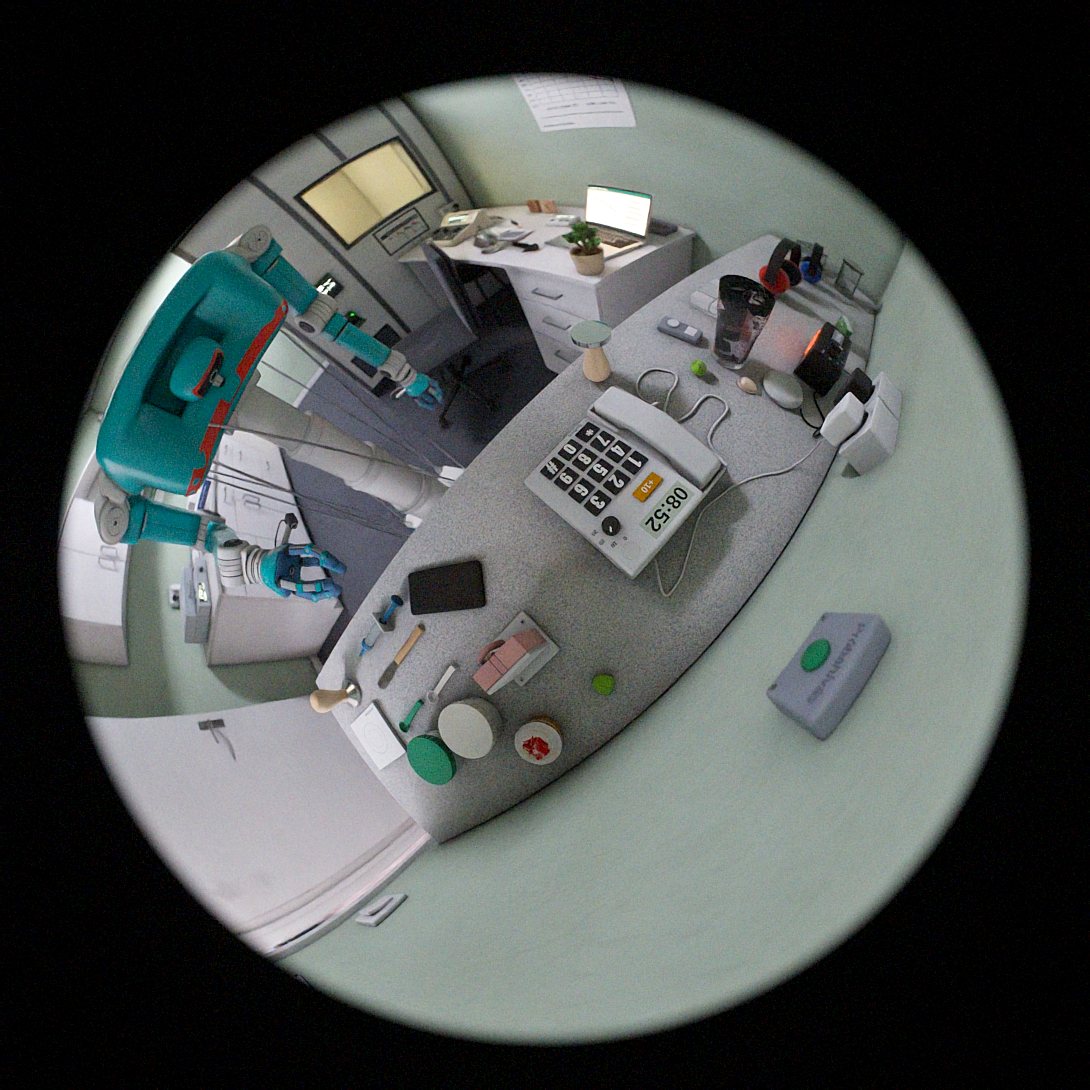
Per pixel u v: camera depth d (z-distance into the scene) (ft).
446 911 0.471
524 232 2.555
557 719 1.259
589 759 1.177
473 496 1.507
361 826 2.760
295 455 1.662
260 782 2.020
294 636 4.527
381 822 3.086
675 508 1.068
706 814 0.379
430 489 3.113
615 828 0.552
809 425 1.080
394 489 2.700
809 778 0.248
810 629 0.553
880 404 0.476
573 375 1.459
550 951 0.202
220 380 0.762
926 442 0.273
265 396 1.211
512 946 0.242
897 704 0.173
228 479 3.973
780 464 1.126
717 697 0.755
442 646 1.448
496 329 5.330
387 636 1.548
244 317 0.665
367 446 2.292
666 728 0.872
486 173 2.079
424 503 3.115
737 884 0.174
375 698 1.530
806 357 0.943
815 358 0.891
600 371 1.302
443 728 1.221
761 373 1.184
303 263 2.157
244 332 0.742
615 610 1.261
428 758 1.223
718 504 1.197
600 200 1.748
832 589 0.555
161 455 0.522
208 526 1.188
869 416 0.520
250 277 0.501
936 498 0.222
